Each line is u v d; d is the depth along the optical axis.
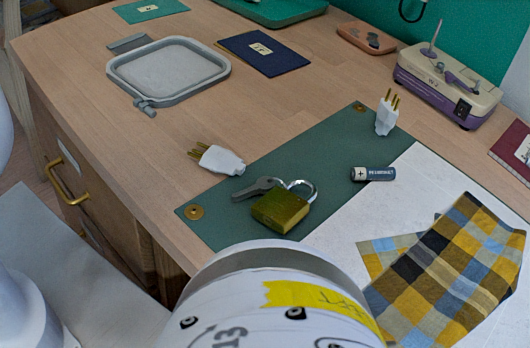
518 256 0.369
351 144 0.484
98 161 0.415
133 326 0.455
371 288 0.343
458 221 0.411
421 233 0.395
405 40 0.745
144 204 0.383
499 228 0.413
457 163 0.495
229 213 0.387
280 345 0.080
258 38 0.635
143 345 0.440
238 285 0.114
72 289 0.472
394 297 0.338
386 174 0.434
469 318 0.318
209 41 0.618
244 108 0.508
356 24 0.719
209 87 0.528
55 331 0.390
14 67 0.985
